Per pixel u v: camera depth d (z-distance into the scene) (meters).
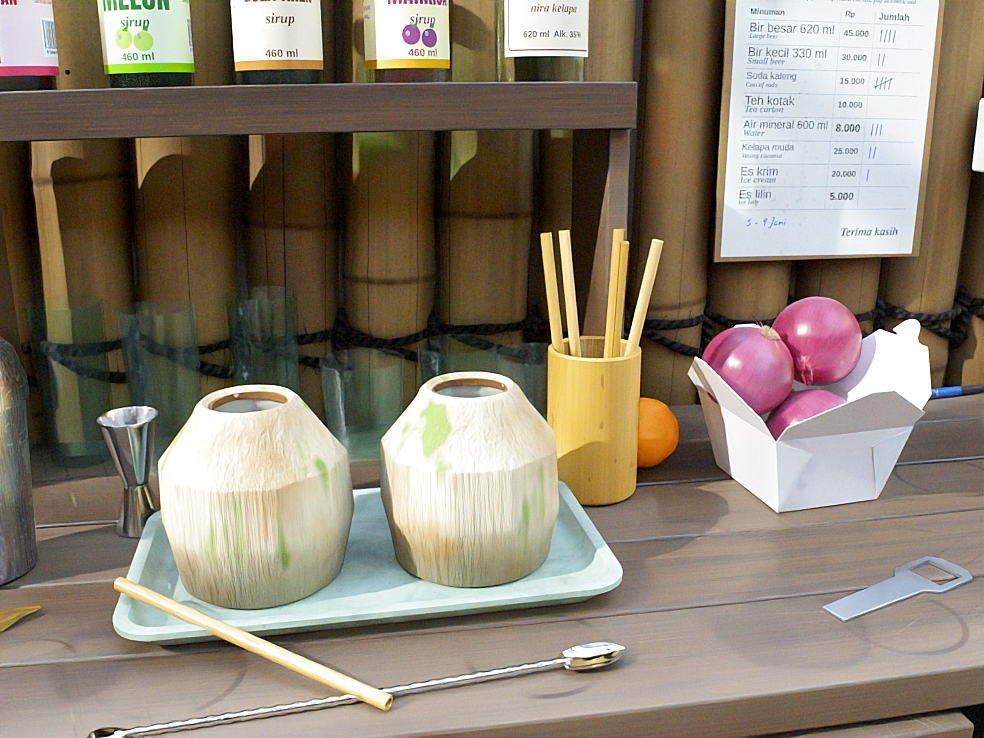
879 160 0.917
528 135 0.897
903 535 0.673
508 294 0.926
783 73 0.878
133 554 0.656
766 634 0.551
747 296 0.960
